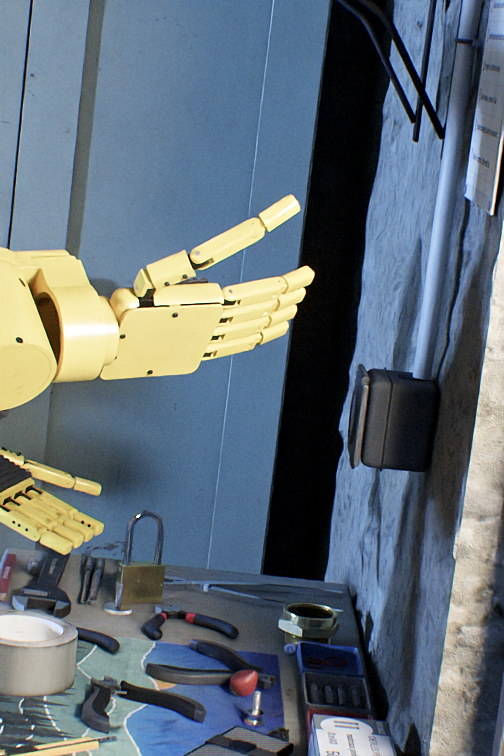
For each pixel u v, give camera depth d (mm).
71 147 2605
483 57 1599
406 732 1710
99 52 2591
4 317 1374
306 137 2607
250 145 2616
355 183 2899
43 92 2592
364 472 2319
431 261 1672
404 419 1663
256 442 2682
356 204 2873
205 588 2163
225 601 2140
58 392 2674
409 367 2028
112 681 1814
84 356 1409
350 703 1855
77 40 2580
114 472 2696
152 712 1774
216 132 2612
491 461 1483
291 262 2638
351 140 3004
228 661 1914
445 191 1659
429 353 1684
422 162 2142
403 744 1709
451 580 1508
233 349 1523
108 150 2615
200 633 2019
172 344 1466
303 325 3058
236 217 2634
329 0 2575
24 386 1405
